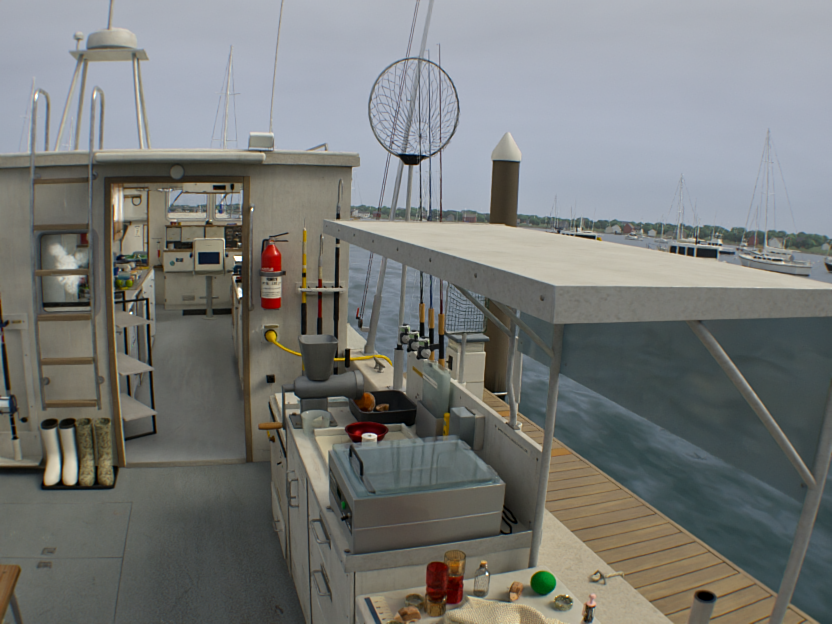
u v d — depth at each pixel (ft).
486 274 2.550
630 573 11.101
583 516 13.372
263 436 14.273
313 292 13.947
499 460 6.631
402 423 8.421
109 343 12.754
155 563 9.822
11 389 12.244
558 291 2.055
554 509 13.695
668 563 11.392
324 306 14.138
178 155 11.599
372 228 4.940
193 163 12.651
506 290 2.386
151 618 8.365
